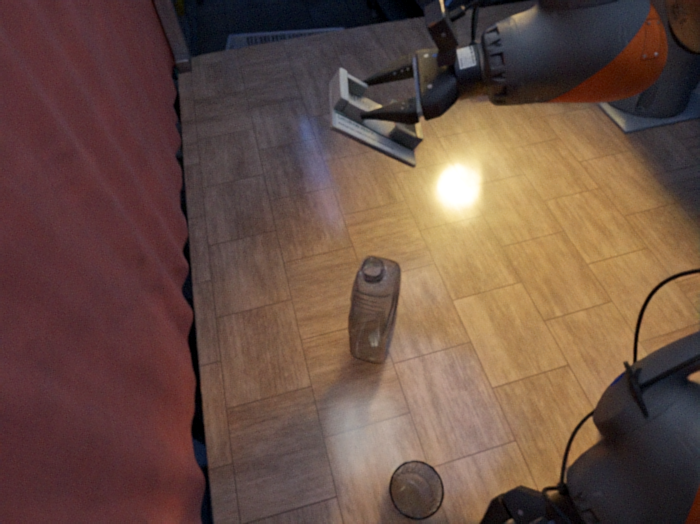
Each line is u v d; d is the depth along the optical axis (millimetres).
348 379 683
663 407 389
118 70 680
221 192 918
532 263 794
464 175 925
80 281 403
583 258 797
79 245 420
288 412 656
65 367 357
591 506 425
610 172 919
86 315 403
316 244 833
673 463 371
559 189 895
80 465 333
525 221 850
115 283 484
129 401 462
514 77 487
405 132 589
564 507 461
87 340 402
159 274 628
